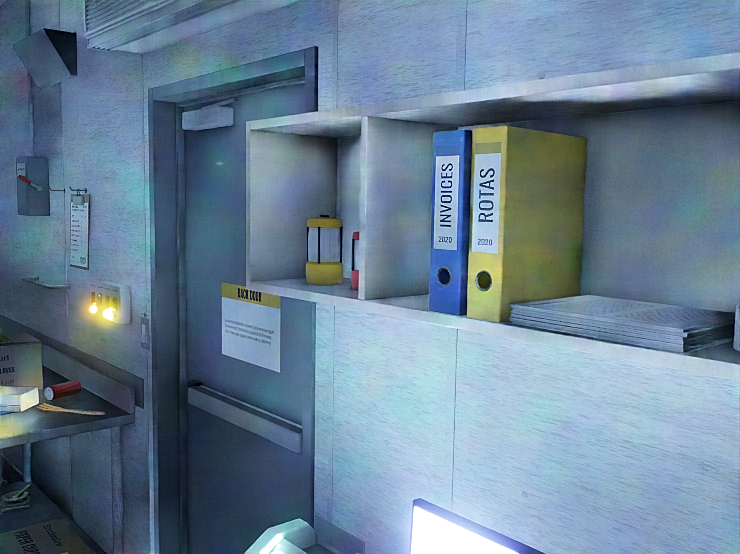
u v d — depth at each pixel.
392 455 1.719
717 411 1.136
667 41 1.163
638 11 1.197
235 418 2.343
